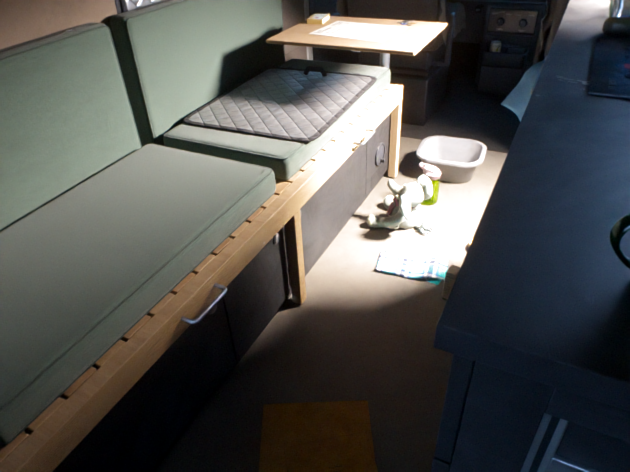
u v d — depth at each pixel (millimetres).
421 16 2392
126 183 1342
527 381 351
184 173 1369
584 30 941
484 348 338
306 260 1697
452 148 2373
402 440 1240
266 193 1350
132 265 1044
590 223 434
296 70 2046
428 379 1386
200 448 1254
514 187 490
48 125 1271
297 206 1441
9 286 1010
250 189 1284
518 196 476
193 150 1562
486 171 2320
